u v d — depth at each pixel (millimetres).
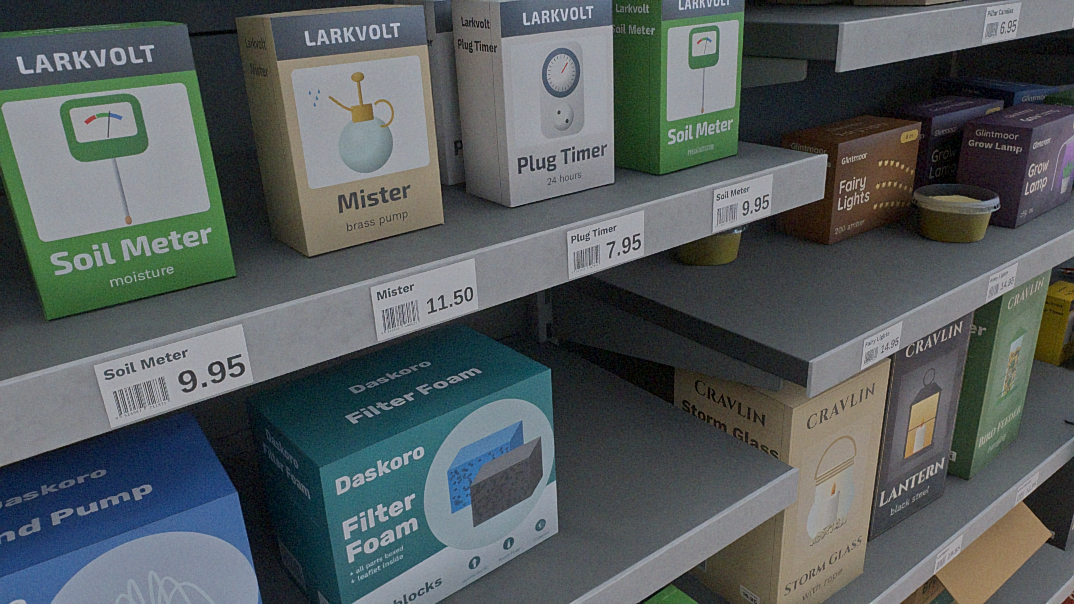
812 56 649
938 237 1011
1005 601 1454
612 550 675
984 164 1049
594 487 757
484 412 605
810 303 854
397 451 563
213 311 407
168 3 708
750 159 653
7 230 561
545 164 558
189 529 494
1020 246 983
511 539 662
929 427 1067
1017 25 783
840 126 1055
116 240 410
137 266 420
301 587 641
